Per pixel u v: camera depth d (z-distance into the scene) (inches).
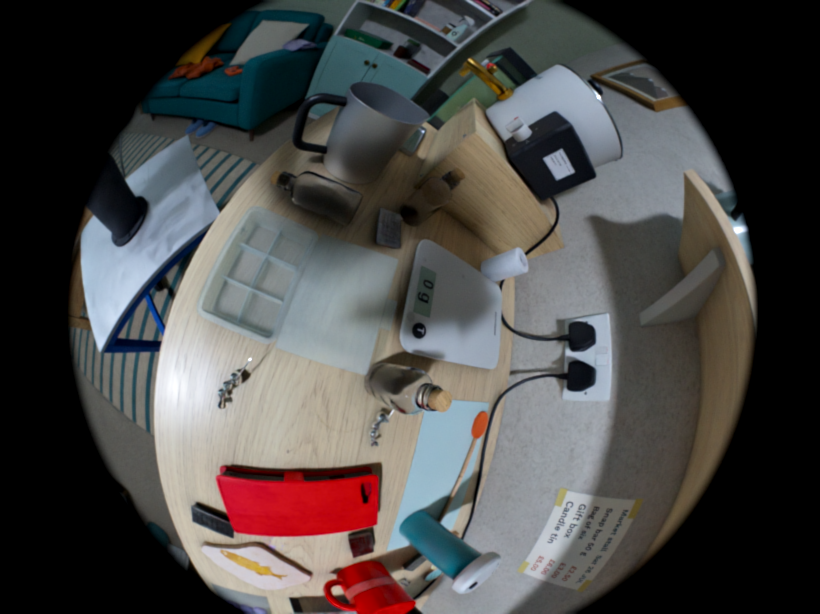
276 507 3.78
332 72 22.65
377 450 7.28
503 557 6.00
